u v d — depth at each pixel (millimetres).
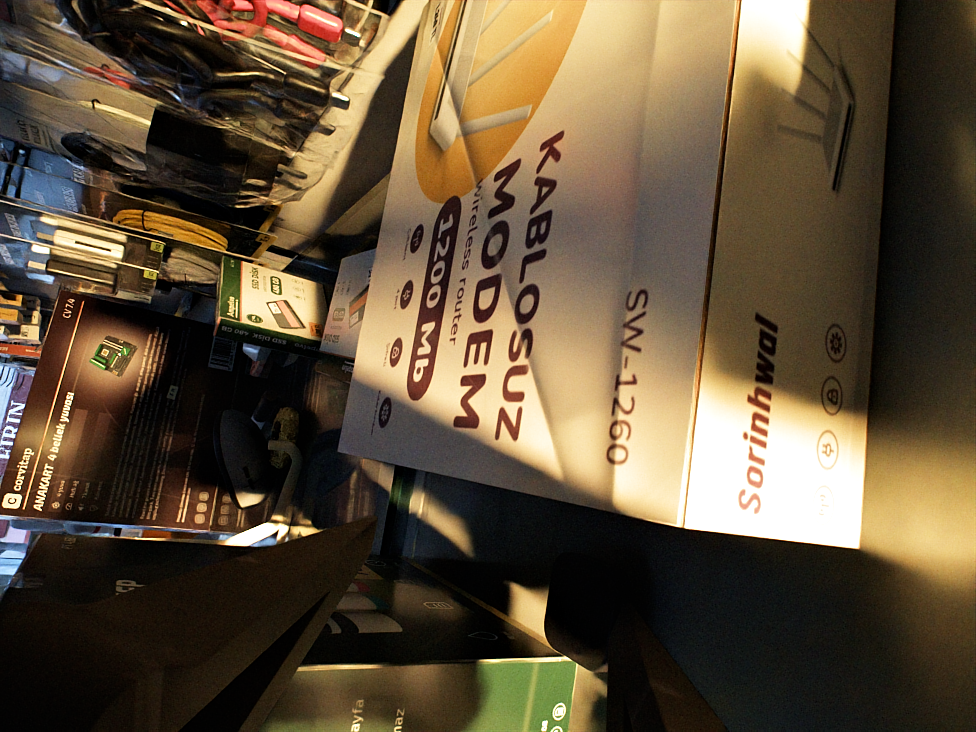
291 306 566
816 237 136
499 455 164
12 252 487
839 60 144
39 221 482
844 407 139
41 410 850
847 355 140
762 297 124
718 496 115
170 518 898
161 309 1533
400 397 232
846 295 141
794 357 129
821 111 139
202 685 81
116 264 492
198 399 965
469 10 257
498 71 218
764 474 122
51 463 839
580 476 134
